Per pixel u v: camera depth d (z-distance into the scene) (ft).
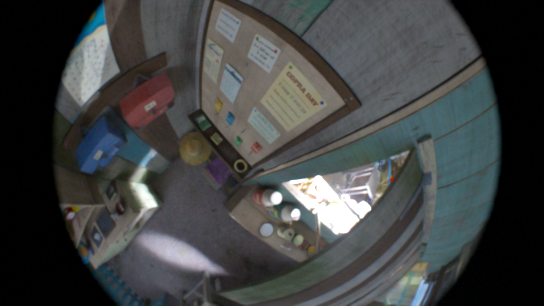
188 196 4.367
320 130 1.208
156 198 3.340
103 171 0.934
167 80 1.379
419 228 0.766
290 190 2.769
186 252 3.303
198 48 1.555
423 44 0.245
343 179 9.374
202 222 4.254
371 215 0.644
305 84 1.032
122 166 1.589
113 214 0.987
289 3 0.603
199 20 1.104
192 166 4.882
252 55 1.121
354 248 0.667
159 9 0.453
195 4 0.783
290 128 1.494
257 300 0.704
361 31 0.507
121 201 1.329
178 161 4.611
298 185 5.265
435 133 0.477
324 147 1.410
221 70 1.549
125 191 1.628
